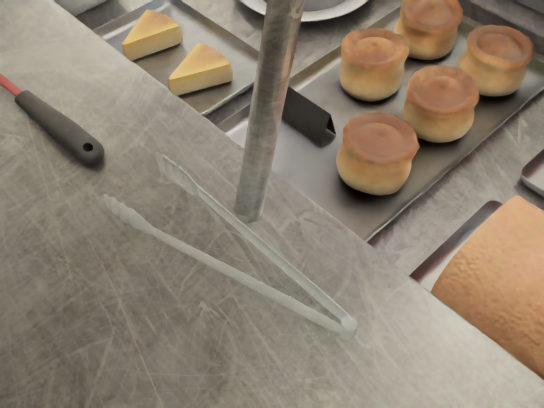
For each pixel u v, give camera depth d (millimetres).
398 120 752
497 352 446
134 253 506
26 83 639
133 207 535
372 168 720
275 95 436
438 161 797
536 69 895
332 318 465
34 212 534
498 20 950
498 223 592
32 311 475
